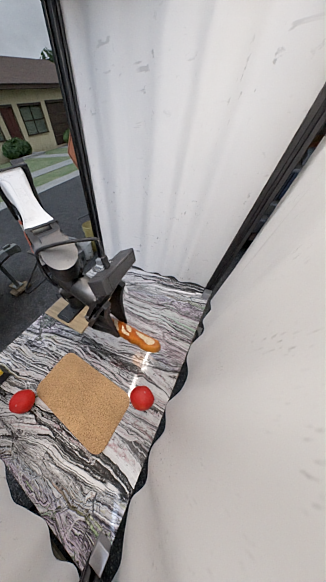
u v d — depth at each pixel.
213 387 0.205
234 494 0.098
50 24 0.300
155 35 0.267
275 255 0.228
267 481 0.079
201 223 0.437
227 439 0.118
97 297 0.268
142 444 0.339
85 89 0.367
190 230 0.478
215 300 0.509
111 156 0.438
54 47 0.317
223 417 0.132
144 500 0.258
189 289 0.600
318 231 0.127
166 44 0.267
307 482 0.062
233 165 0.330
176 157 0.370
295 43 0.217
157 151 0.375
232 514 0.094
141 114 0.349
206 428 0.154
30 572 0.220
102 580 0.695
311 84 0.229
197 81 0.277
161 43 0.268
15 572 0.205
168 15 0.247
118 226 0.600
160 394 0.393
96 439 0.349
